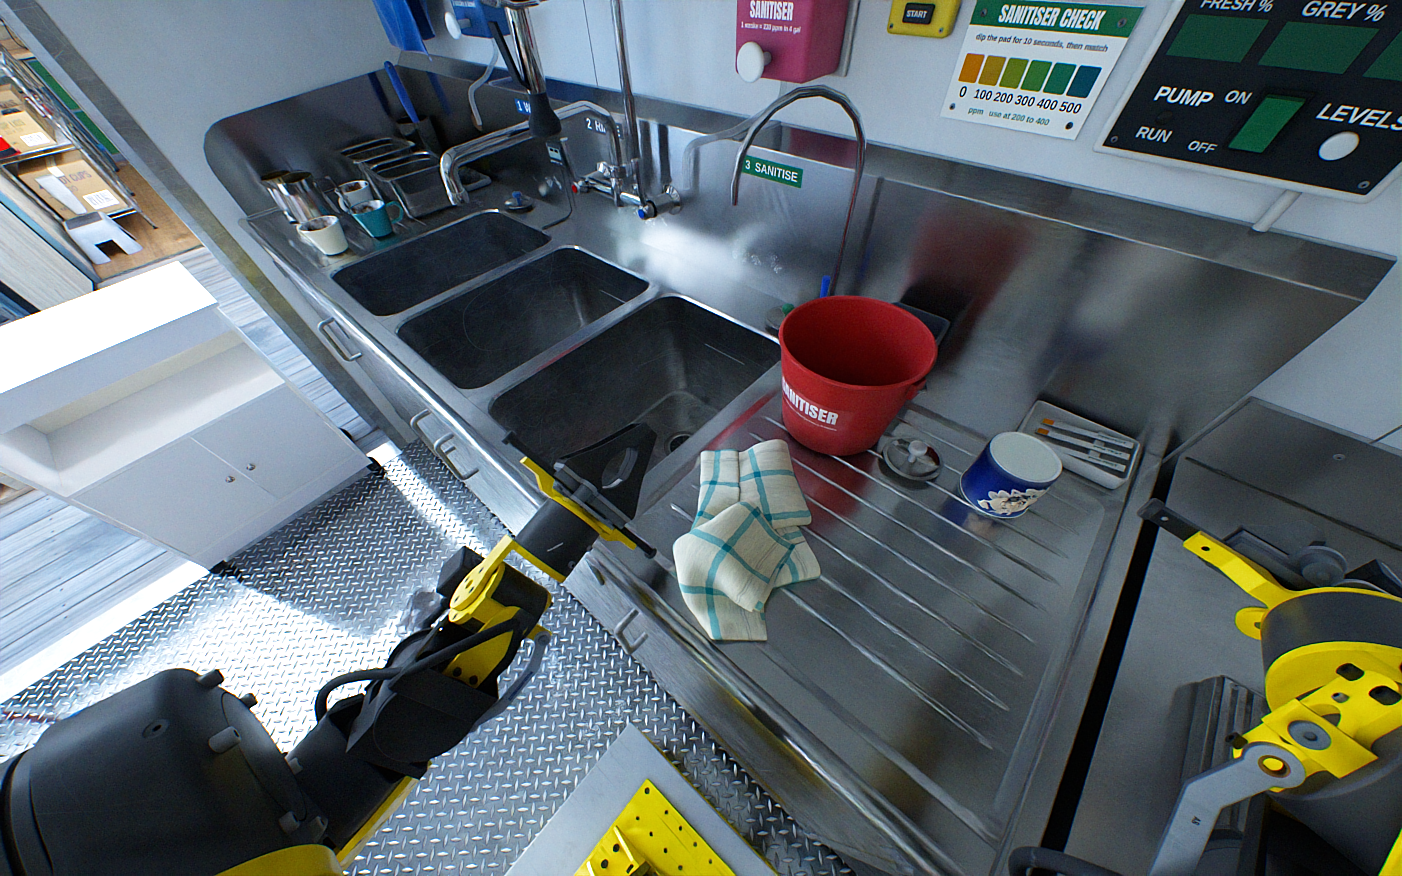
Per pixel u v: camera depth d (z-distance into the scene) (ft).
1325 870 0.529
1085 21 1.348
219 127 3.418
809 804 2.062
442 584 1.280
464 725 1.045
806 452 1.965
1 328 3.669
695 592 1.510
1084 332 1.752
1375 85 1.037
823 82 1.945
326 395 6.779
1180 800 0.495
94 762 0.444
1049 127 1.546
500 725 3.904
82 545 5.232
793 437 1.996
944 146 1.795
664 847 2.175
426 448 6.012
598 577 2.026
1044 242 1.664
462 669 1.036
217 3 3.142
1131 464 1.751
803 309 1.861
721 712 2.147
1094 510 1.730
